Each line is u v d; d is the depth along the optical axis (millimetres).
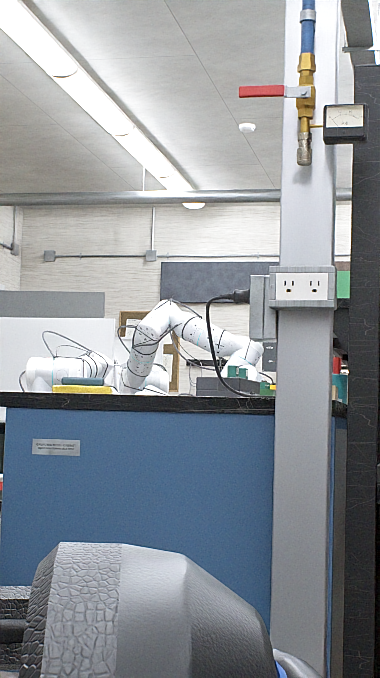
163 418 1887
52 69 5959
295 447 1770
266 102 6689
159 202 8129
